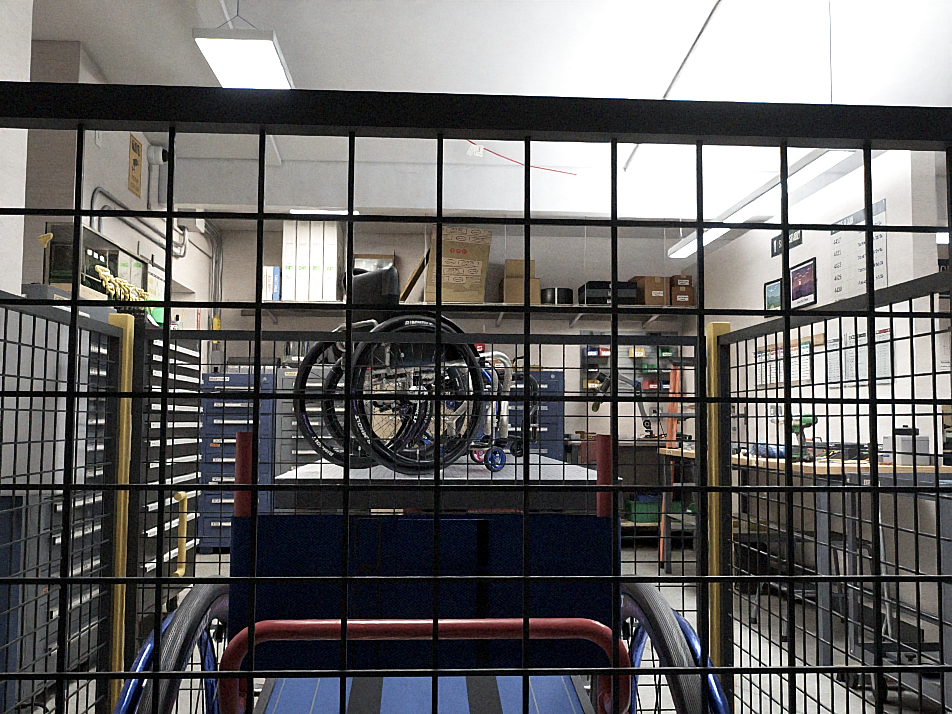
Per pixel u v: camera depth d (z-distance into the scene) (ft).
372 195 20.272
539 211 20.513
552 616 3.020
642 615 3.156
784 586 14.798
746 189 20.772
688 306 24.776
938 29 15.003
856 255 16.170
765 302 20.356
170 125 1.687
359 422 10.717
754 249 21.164
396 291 11.292
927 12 14.516
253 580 1.640
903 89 17.020
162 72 16.399
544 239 26.871
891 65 16.151
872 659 11.157
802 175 13.479
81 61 15.447
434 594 1.667
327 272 24.175
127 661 6.016
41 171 15.179
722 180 20.754
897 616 3.966
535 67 16.222
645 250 27.023
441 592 2.999
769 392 20.160
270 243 26.402
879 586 1.715
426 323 11.332
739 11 14.255
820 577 1.699
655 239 27.062
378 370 12.379
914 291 3.816
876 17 14.656
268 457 23.652
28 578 1.618
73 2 14.247
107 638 5.924
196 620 2.935
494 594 3.015
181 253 22.019
